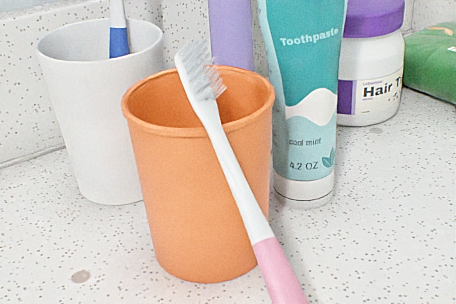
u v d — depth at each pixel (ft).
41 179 1.449
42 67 1.217
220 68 1.142
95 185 1.318
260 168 1.044
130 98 1.068
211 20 1.401
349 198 1.315
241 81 1.125
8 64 1.423
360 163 1.428
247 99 1.130
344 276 1.116
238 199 0.887
